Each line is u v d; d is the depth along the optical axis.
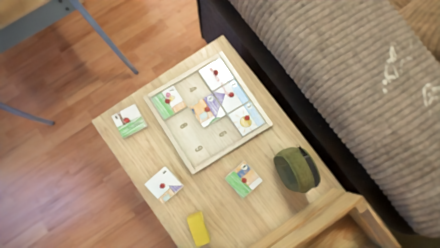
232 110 0.564
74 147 1.061
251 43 0.553
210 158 0.552
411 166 0.415
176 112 0.562
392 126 0.421
